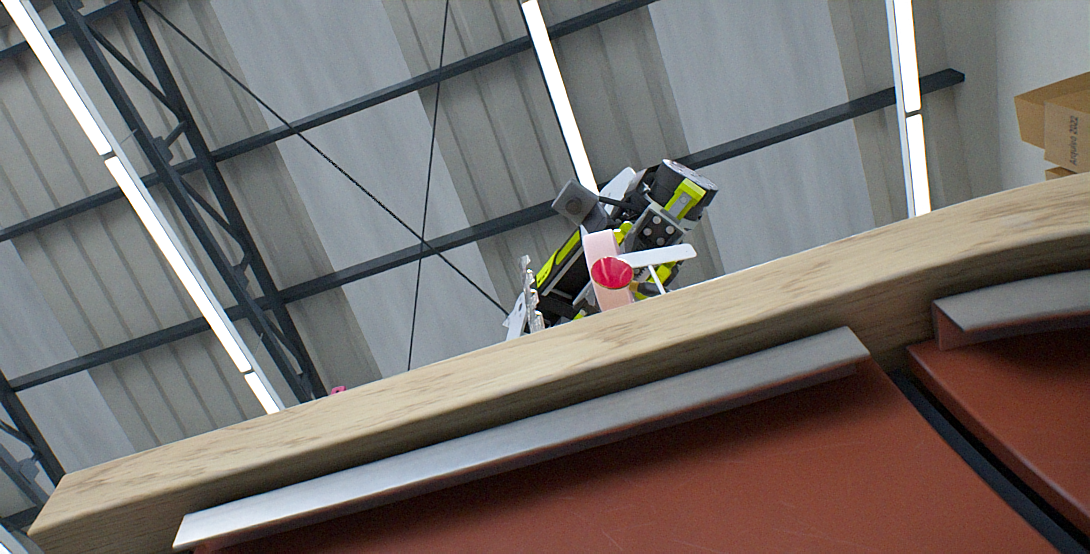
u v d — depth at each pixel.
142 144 3.760
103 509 0.397
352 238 4.659
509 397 0.363
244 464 0.386
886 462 0.301
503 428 0.356
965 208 0.356
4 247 4.791
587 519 0.328
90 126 3.334
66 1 3.441
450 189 4.526
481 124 4.387
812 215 4.505
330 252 4.696
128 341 4.942
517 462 0.367
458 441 0.360
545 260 4.677
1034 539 0.269
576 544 0.319
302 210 4.613
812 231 4.505
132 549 0.411
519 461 0.366
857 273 0.344
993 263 0.331
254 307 4.264
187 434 5.212
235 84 4.410
